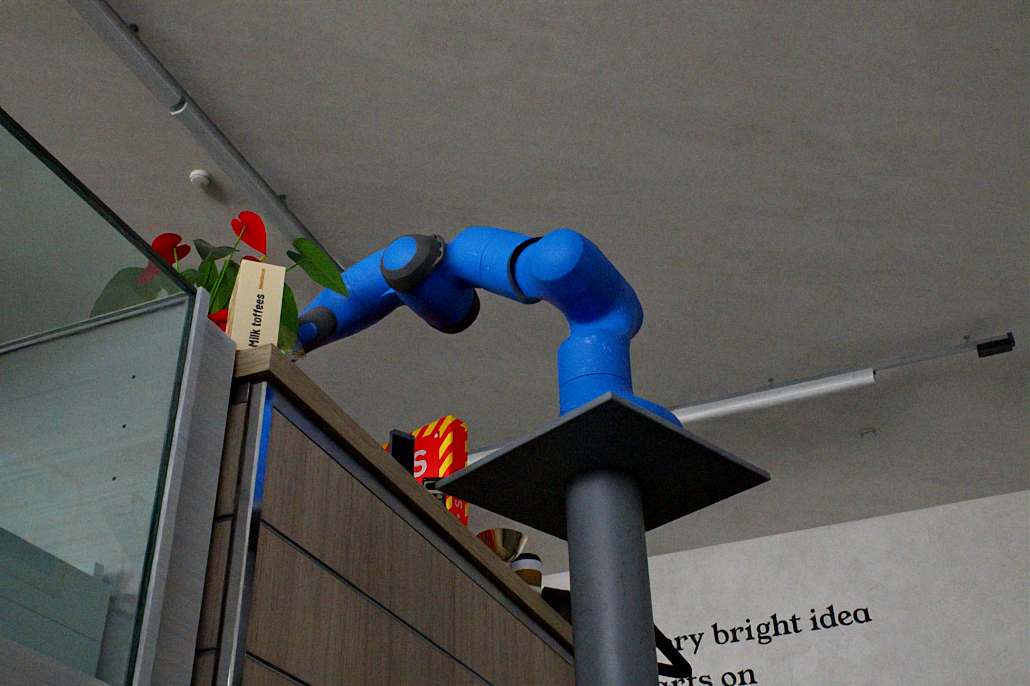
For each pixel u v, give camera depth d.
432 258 1.948
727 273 6.746
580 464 1.592
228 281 1.993
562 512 1.717
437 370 7.556
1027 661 8.526
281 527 1.384
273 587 1.337
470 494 1.662
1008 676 8.523
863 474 8.896
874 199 6.224
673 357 7.479
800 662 9.155
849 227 6.417
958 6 5.149
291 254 1.993
